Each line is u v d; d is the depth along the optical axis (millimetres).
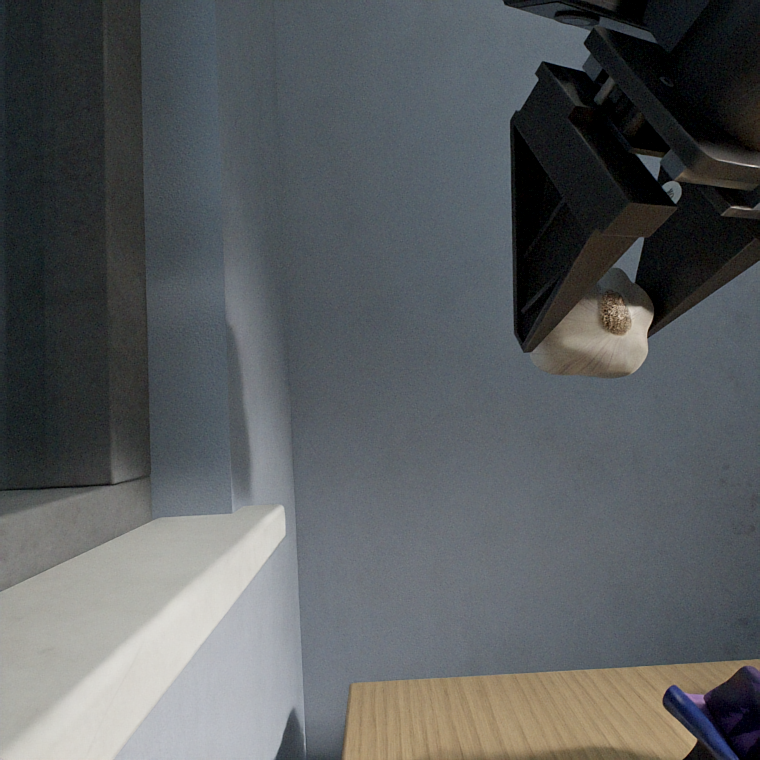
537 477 529
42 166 278
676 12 204
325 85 556
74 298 273
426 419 533
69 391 270
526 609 520
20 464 268
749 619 519
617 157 190
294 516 522
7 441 268
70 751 102
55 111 280
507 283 542
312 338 538
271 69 528
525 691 408
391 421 533
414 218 546
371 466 530
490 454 530
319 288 542
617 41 193
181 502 311
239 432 336
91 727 110
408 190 548
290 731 443
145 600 163
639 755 326
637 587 521
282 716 415
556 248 231
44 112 280
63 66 282
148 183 323
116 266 282
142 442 301
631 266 542
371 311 540
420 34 560
